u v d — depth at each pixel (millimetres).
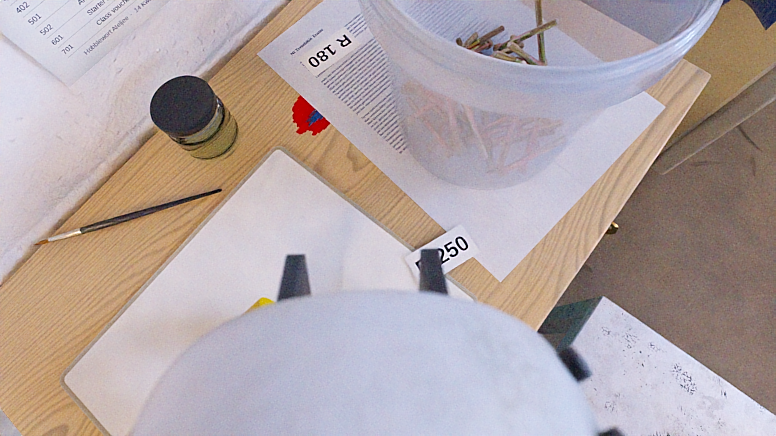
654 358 415
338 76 427
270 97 425
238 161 406
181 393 56
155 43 377
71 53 319
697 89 404
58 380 355
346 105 417
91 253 386
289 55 437
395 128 407
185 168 407
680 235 1160
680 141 1034
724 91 822
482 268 365
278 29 448
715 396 402
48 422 346
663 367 412
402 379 51
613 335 423
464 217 378
